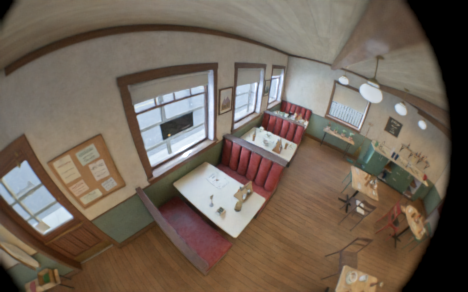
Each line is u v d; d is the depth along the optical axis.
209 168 2.271
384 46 0.166
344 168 3.014
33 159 0.541
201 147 2.236
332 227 1.751
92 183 1.085
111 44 0.793
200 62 1.562
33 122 0.500
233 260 1.625
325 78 3.229
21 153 0.479
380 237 1.049
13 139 0.352
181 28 1.153
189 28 1.213
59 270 0.691
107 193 1.255
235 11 0.734
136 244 1.742
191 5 0.626
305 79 3.748
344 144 3.478
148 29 0.937
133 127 1.275
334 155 3.549
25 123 0.436
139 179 1.570
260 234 1.954
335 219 1.868
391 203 1.506
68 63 0.595
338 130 3.518
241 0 0.532
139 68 1.085
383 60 0.484
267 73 3.023
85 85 0.784
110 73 0.908
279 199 2.511
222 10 0.730
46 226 0.729
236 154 2.436
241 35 1.750
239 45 1.921
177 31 1.160
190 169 2.258
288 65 3.946
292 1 0.407
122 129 1.203
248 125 3.248
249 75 2.592
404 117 1.397
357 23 0.293
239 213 1.594
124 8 0.470
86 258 1.240
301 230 1.881
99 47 0.732
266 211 2.318
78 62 0.657
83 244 1.194
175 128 1.836
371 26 0.152
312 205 2.269
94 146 1.014
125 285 1.117
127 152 1.331
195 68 1.530
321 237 1.662
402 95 0.869
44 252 0.553
